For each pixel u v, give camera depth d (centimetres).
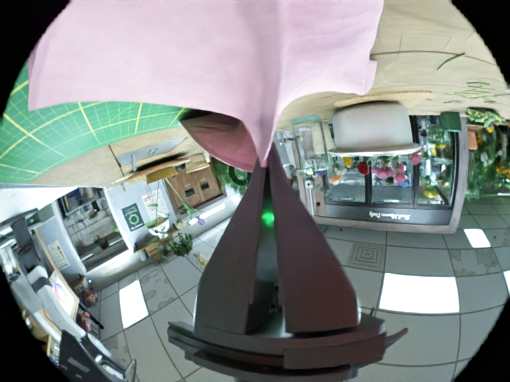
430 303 66.1
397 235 194.6
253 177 6.3
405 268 131.5
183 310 160.6
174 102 6.0
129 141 16.7
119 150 18.0
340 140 33.0
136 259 258.8
